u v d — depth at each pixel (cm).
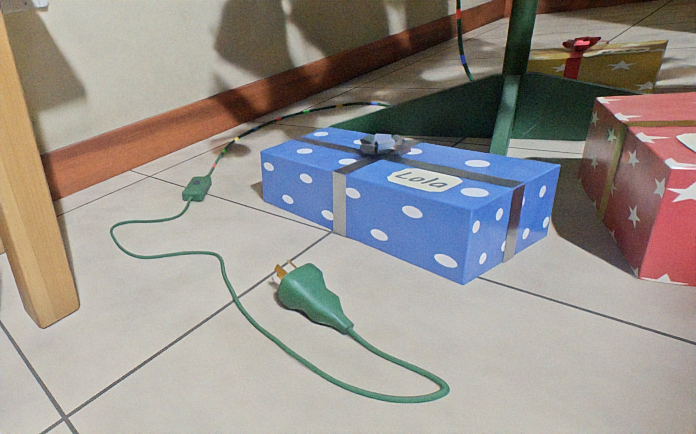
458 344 29.4
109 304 41.1
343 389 27.8
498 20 161.0
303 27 98.5
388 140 42.4
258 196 57.1
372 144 44.0
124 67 73.2
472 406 25.2
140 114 77.0
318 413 26.5
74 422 29.3
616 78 67.5
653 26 104.9
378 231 40.3
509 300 32.2
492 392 25.8
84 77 69.2
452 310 32.3
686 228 29.7
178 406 28.9
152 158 79.1
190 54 80.9
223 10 83.4
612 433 22.9
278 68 96.3
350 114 83.9
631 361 26.4
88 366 34.0
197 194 58.4
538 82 55.3
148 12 73.7
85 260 49.8
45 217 36.8
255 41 90.3
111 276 45.6
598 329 28.7
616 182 36.9
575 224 39.3
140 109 76.8
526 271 34.8
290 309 35.7
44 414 30.4
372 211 40.2
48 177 67.8
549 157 52.2
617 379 25.5
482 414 24.7
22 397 32.2
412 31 126.1
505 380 26.4
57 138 68.7
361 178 40.4
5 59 32.2
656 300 30.2
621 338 27.9
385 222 39.2
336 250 42.3
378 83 103.5
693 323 28.1
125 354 34.4
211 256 45.6
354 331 31.3
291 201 50.3
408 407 25.8
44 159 66.8
